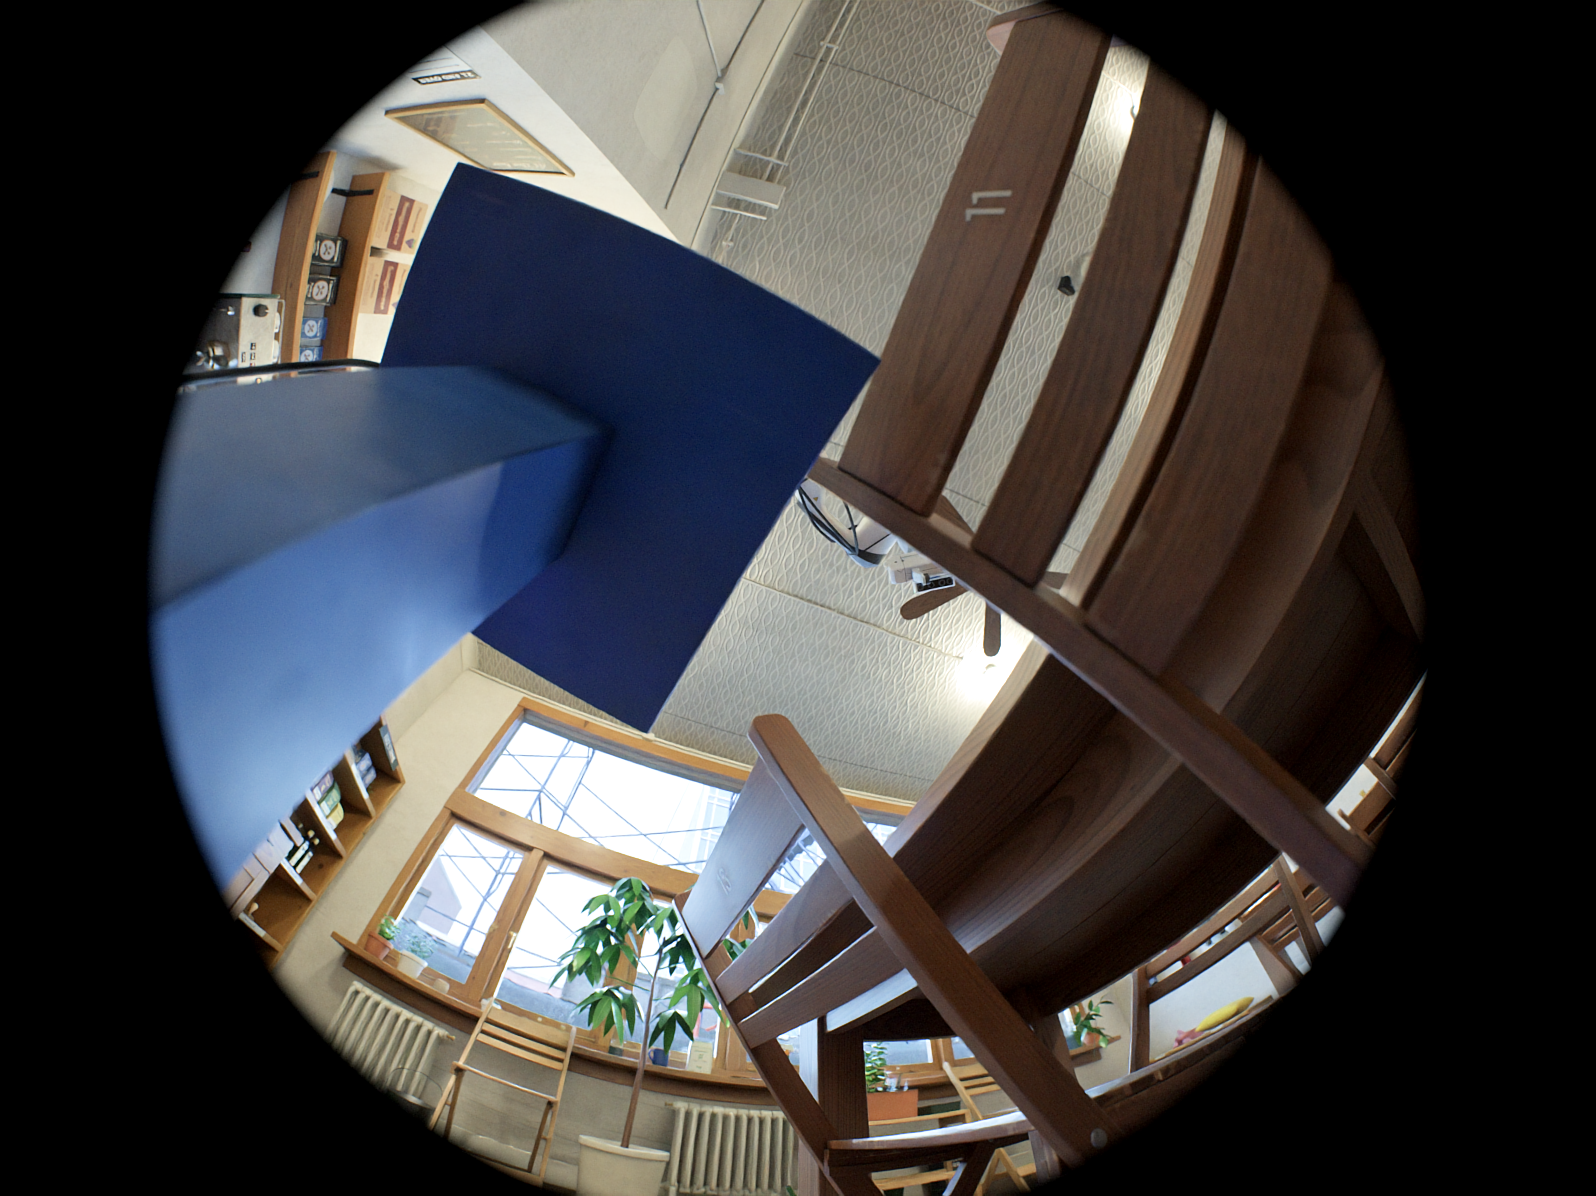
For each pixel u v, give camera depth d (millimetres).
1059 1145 124
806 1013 337
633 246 211
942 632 3211
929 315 237
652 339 236
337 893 1438
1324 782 342
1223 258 178
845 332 2382
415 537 115
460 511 136
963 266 215
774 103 1734
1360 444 143
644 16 644
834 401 251
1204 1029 1285
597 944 1694
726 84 1279
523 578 237
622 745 3505
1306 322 82
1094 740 356
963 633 3212
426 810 2214
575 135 840
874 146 1854
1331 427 166
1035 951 597
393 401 130
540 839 2455
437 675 2972
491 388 198
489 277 212
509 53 431
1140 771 290
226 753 52
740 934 2397
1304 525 190
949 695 3456
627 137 1018
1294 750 394
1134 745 307
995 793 384
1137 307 141
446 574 146
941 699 3474
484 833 2344
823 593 3097
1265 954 793
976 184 199
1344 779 311
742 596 3119
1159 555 144
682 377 246
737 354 240
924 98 1670
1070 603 204
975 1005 219
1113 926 584
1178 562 137
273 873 1196
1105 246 146
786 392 250
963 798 386
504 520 177
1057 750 361
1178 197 111
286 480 70
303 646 77
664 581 302
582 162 1038
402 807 2131
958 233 215
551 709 3490
